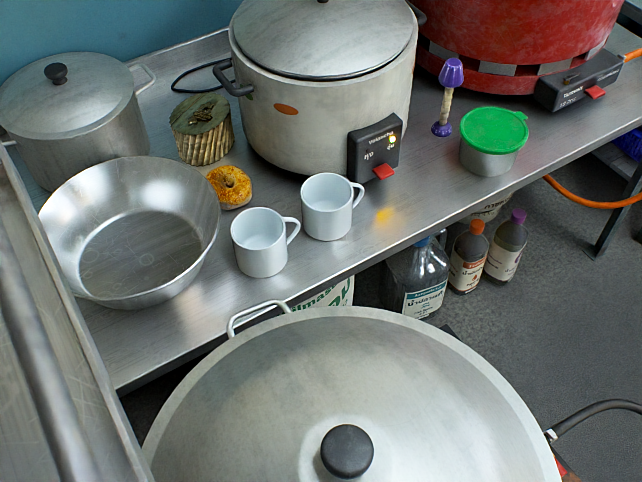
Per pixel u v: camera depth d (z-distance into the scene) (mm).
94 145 1097
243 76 1070
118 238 1111
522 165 1207
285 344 572
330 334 577
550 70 1254
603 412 1545
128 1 1265
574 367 1620
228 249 1096
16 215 384
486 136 1152
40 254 365
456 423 505
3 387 314
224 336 1001
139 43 1340
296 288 1043
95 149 1104
